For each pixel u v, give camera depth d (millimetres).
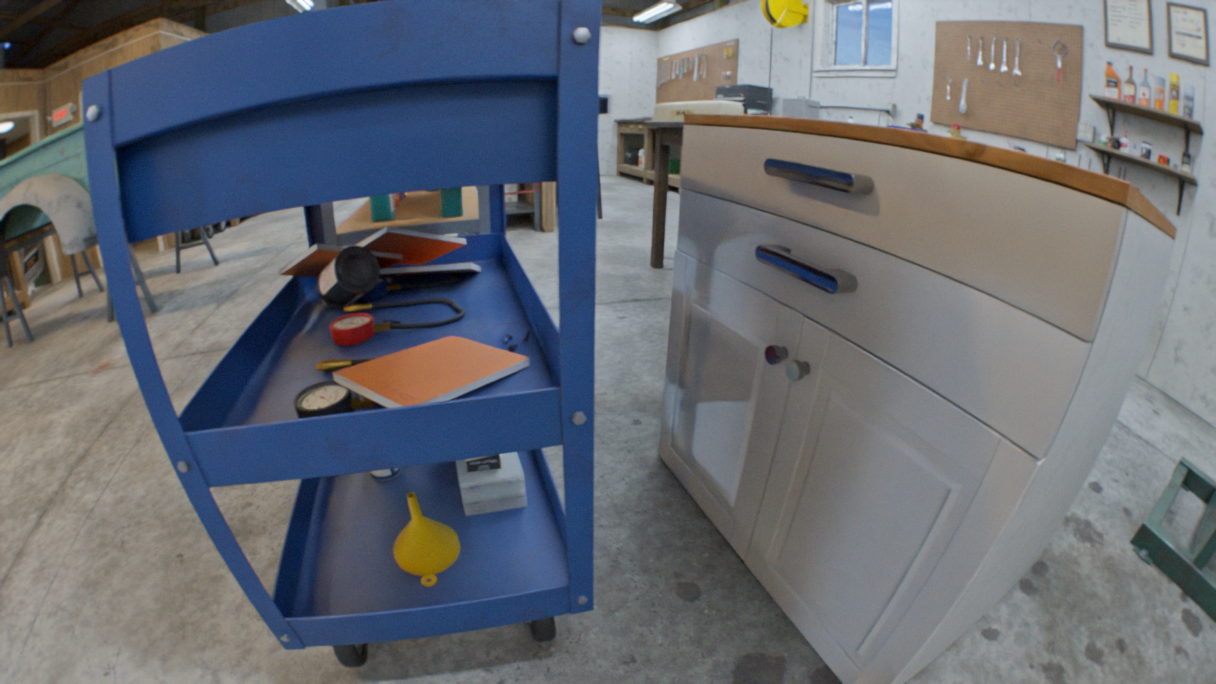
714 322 890
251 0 4578
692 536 968
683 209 925
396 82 315
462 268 911
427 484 878
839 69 3535
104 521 773
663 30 6512
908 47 2807
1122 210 245
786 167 592
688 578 869
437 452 468
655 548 938
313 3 824
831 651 667
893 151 469
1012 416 385
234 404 536
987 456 415
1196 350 1291
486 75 334
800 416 704
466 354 647
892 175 480
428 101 356
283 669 605
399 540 706
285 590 578
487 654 705
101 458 974
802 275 607
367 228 1161
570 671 688
